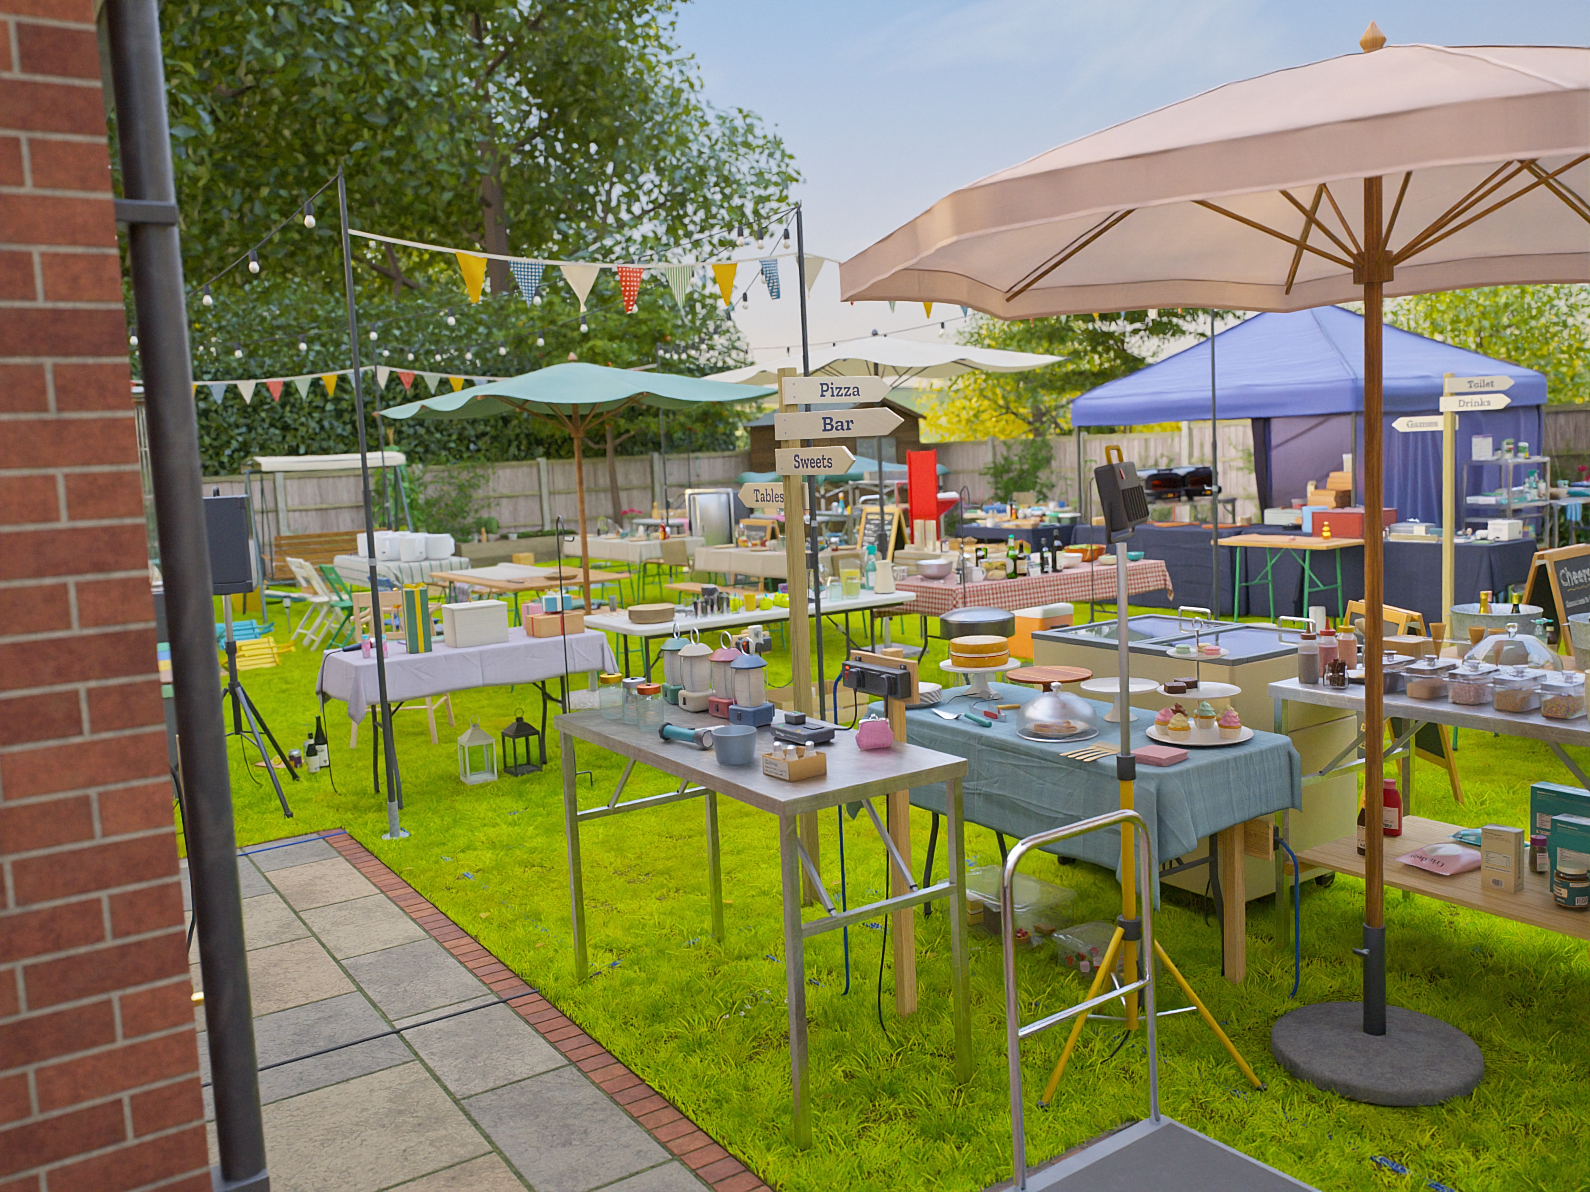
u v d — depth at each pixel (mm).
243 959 2053
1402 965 3904
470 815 6059
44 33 1765
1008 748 3879
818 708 7526
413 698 6050
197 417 18201
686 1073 3464
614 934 4430
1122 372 19857
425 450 20528
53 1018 1843
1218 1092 3209
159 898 1909
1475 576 8930
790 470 4459
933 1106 3197
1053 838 2566
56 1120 1853
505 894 4923
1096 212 2308
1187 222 3895
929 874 4468
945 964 4058
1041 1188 2573
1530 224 3819
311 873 5330
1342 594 9792
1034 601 8154
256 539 14012
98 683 1848
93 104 1802
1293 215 3951
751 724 3683
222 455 18817
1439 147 1996
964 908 3259
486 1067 3558
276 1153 3162
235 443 18451
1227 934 3832
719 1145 3108
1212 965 3974
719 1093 3301
